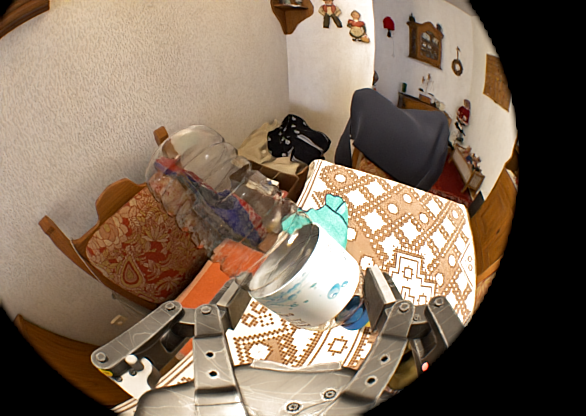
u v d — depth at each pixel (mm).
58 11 132
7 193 135
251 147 972
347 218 408
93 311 364
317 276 60
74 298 299
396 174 599
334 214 425
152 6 370
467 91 761
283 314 63
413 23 938
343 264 66
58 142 285
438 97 1302
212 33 626
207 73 687
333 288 58
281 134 997
